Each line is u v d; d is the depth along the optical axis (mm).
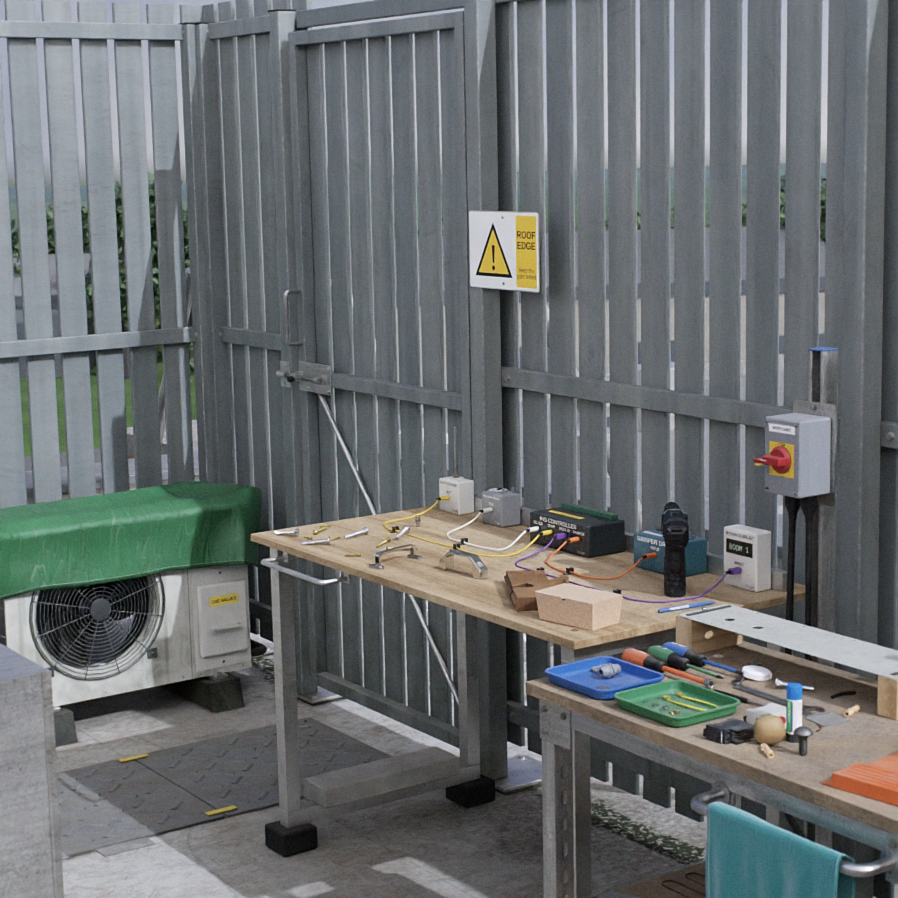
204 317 6147
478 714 4872
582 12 4476
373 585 5511
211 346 6155
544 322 4749
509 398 4898
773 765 2877
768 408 4054
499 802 4896
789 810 2845
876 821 2669
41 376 5908
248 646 5823
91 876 4456
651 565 4011
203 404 6186
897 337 3766
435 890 4327
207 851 4598
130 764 5241
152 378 6132
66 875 4465
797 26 3900
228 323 6183
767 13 3968
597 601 3535
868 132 3660
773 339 4061
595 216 4520
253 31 5752
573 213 4609
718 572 3963
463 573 4036
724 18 4077
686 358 4302
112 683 5590
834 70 3828
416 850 4575
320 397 5604
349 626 5655
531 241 4589
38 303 5873
